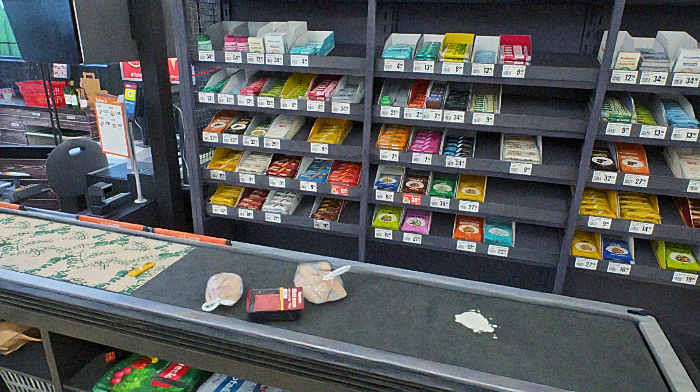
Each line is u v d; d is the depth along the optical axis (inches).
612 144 64.91
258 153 81.06
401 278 68.95
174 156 97.36
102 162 118.78
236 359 55.31
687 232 60.14
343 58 65.49
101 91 195.04
